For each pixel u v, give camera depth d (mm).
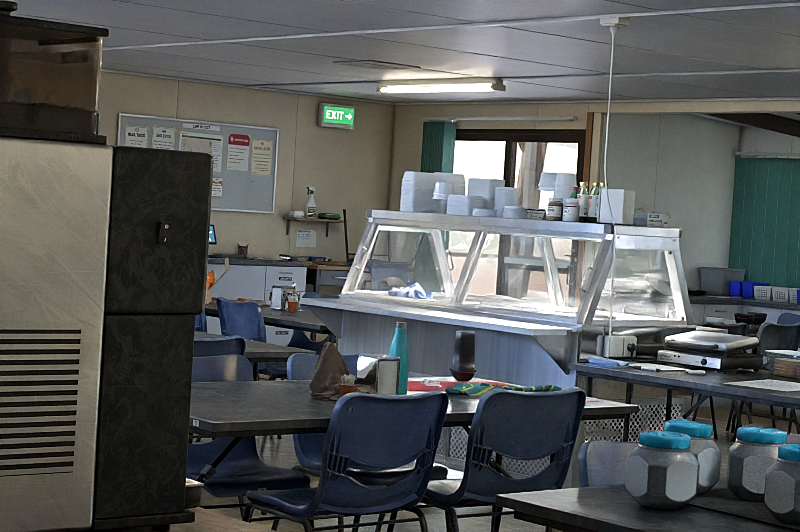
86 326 2353
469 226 8454
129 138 13248
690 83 11134
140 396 2417
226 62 11782
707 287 13841
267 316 9378
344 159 14661
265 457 9093
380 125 14897
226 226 13909
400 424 5133
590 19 7833
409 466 6077
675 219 13725
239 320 9319
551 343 7565
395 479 5910
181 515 2476
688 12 7366
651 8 7434
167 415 2449
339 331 8917
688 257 13859
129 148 2384
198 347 6721
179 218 2441
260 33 9615
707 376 7295
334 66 11557
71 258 2331
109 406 2385
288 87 13922
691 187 13828
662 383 7159
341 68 11688
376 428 5077
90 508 2377
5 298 2271
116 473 2400
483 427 5389
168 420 2450
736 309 13179
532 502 3772
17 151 2268
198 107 13659
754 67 9800
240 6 8334
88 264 2349
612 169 13204
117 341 2387
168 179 2424
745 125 14106
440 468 6051
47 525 2334
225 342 6800
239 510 7490
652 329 7922
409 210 8848
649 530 3516
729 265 14145
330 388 5547
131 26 9675
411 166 14790
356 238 14803
